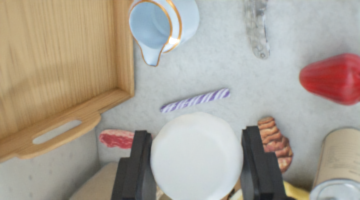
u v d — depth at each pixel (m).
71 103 0.486
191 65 0.463
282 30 0.372
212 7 0.402
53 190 0.590
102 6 0.452
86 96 0.504
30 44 0.391
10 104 0.403
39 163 0.534
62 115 0.467
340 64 0.311
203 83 0.468
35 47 0.398
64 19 0.414
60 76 0.449
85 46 0.461
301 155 0.445
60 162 0.588
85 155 0.659
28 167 0.510
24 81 0.407
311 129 0.417
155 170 0.128
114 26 0.486
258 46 0.388
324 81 0.326
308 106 0.403
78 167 0.647
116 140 0.624
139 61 0.508
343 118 0.385
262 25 0.370
